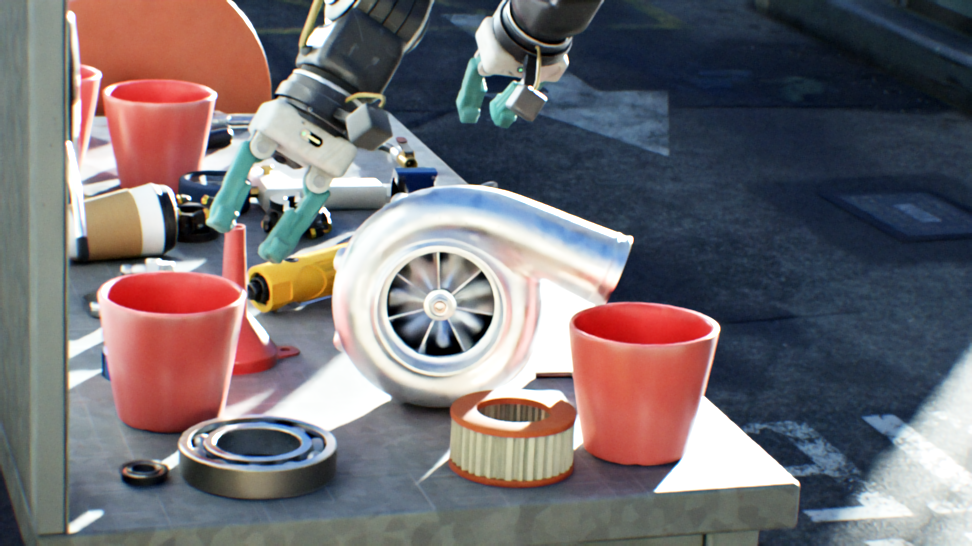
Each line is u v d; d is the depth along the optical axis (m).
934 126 6.826
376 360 1.857
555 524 1.731
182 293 1.874
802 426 4.436
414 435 1.836
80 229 1.630
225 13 2.919
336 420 1.859
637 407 1.775
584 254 1.838
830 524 4.005
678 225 5.707
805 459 4.286
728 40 7.873
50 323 1.585
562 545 1.769
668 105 6.914
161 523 1.653
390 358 1.857
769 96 7.089
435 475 1.761
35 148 1.551
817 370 4.753
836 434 4.414
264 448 1.780
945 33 7.344
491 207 1.837
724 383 4.654
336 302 1.857
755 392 4.612
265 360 1.958
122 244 2.207
